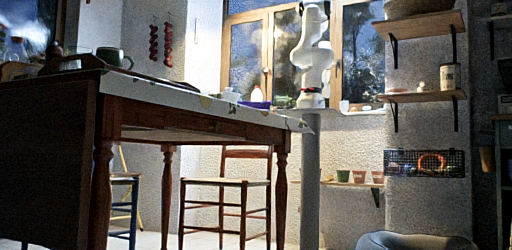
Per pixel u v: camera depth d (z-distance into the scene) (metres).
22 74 1.373
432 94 2.150
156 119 1.255
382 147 2.713
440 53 2.372
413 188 2.372
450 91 2.108
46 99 1.061
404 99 2.321
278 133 1.937
